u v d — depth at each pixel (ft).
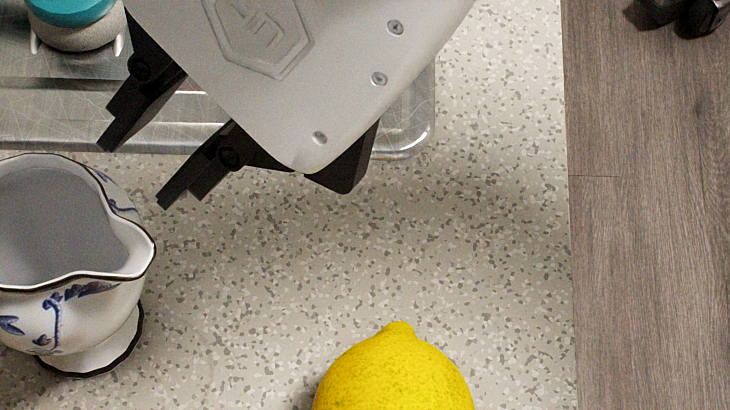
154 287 2.116
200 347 2.074
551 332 2.096
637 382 5.191
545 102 2.277
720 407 5.153
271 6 1.365
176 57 1.459
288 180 2.203
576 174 5.582
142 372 2.054
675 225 5.488
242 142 1.549
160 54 1.533
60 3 2.221
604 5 5.955
